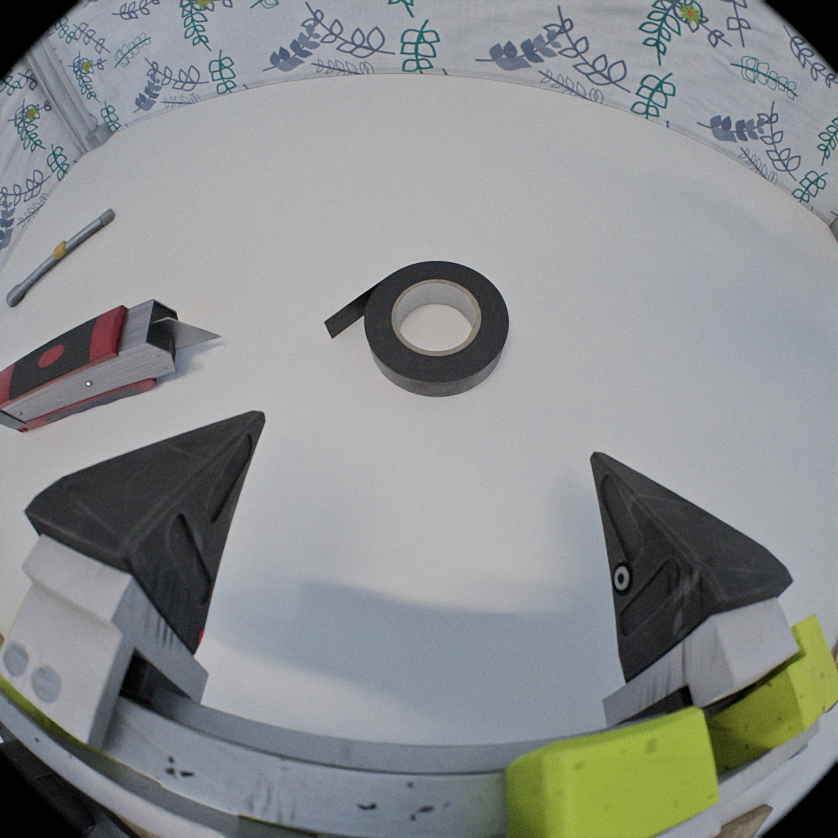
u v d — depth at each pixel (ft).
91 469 0.171
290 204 0.649
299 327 0.559
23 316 0.646
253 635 0.427
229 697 0.395
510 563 0.450
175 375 0.546
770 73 0.357
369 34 0.703
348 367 0.535
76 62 0.486
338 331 0.546
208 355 0.553
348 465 0.494
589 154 0.685
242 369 0.542
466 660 0.414
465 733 0.380
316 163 0.689
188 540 0.191
